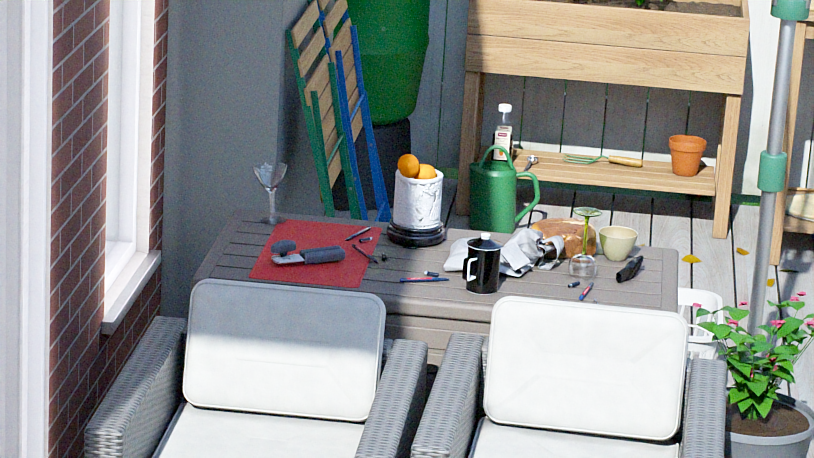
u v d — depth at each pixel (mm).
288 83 6673
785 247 8007
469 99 8000
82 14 5489
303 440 5345
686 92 8336
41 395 5471
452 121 8464
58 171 5396
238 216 6179
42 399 5484
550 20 7861
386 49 7918
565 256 5992
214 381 5429
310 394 5409
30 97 5248
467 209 8121
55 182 5377
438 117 8466
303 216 6211
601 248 6097
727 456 5704
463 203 8116
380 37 7898
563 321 5422
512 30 7886
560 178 8080
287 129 6736
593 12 7836
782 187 6217
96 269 5882
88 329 5854
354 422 5448
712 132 8370
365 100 7437
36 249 5359
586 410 5421
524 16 7866
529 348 5438
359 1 7845
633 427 5412
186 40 6500
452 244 5965
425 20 8034
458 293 5707
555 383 5432
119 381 5191
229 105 6544
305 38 6932
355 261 5880
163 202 6654
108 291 6201
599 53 7877
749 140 8364
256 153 6578
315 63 7198
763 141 8359
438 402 5185
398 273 5819
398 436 5001
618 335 5408
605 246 5990
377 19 7874
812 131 8349
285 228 6094
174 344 5437
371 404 5401
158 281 6694
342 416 5412
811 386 6804
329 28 7033
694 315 7313
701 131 8373
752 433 5720
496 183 7878
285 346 5420
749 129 8352
